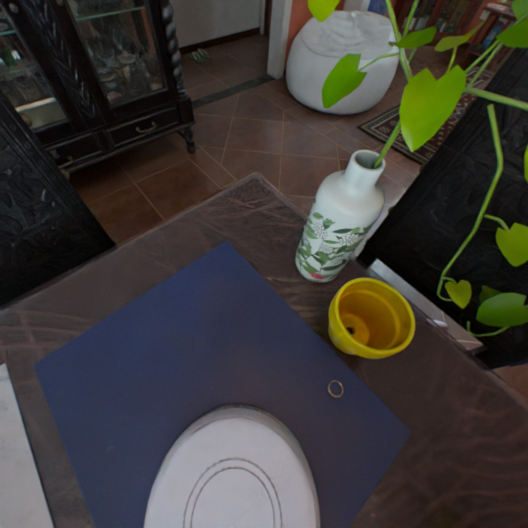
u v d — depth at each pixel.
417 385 0.372
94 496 0.296
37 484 0.300
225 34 2.869
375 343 0.373
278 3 2.075
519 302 0.219
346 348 0.355
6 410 0.337
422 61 2.838
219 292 0.439
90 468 0.310
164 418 0.339
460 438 0.340
